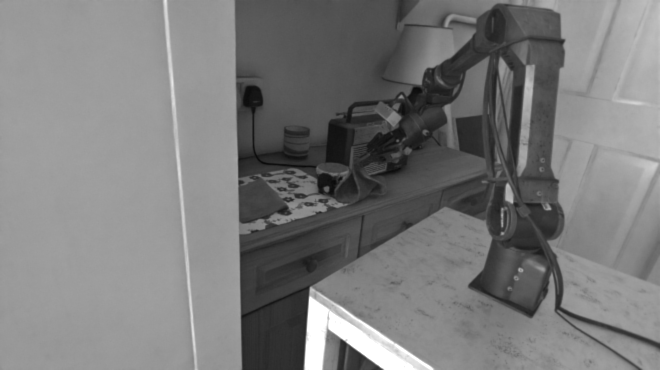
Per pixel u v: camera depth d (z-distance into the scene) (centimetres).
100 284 40.7
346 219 79.8
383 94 138.6
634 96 150.7
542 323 51.3
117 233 39.9
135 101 36.6
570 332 50.1
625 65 150.5
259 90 98.2
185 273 47.1
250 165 101.3
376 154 81.8
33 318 37.5
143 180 39.7
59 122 33.2
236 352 56.9
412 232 72.5
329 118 125.7
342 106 127.6
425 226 75.3
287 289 77.2
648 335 50.8
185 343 51.0
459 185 110.0
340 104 126.7
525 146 50.1
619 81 153.0
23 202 33.6
